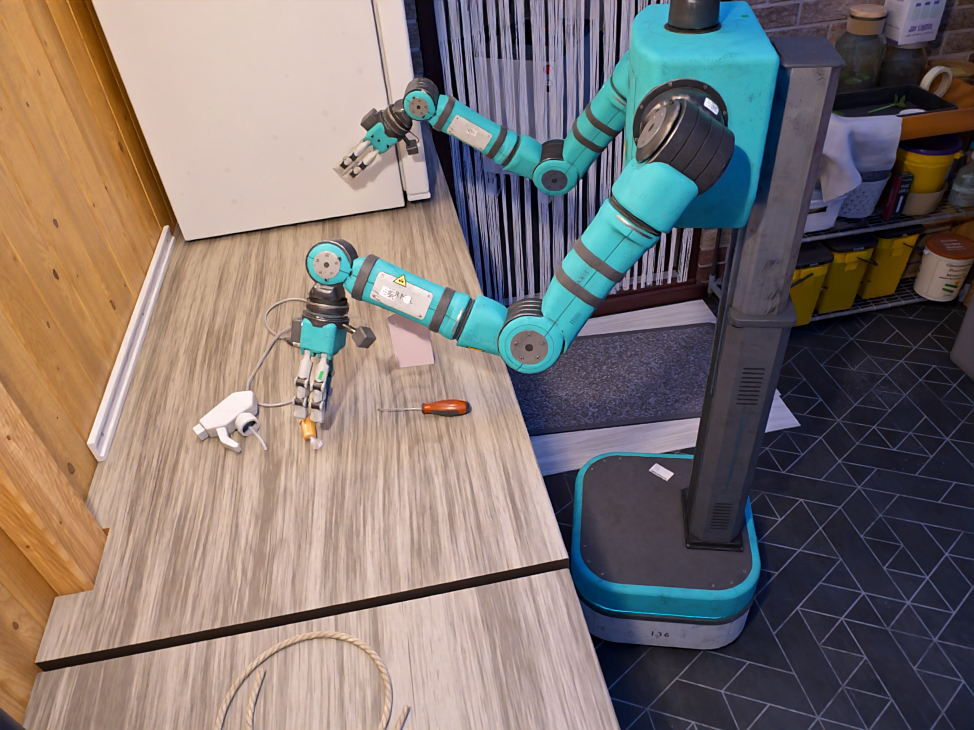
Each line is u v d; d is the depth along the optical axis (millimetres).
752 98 923
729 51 909
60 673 841
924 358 2472
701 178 871
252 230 1649
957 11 2297
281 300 1400
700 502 1577
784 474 2128
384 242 1555
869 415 2285
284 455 1079
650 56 927
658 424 2324
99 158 1313
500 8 2051
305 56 1401
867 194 2327
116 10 1290
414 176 1604
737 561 1614
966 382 2365
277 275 1485
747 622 1776
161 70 1369
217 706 797
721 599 1553
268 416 1150
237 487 1036
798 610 1789
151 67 1362
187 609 885
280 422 1137
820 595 1815
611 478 1831
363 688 801
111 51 1333
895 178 2294
